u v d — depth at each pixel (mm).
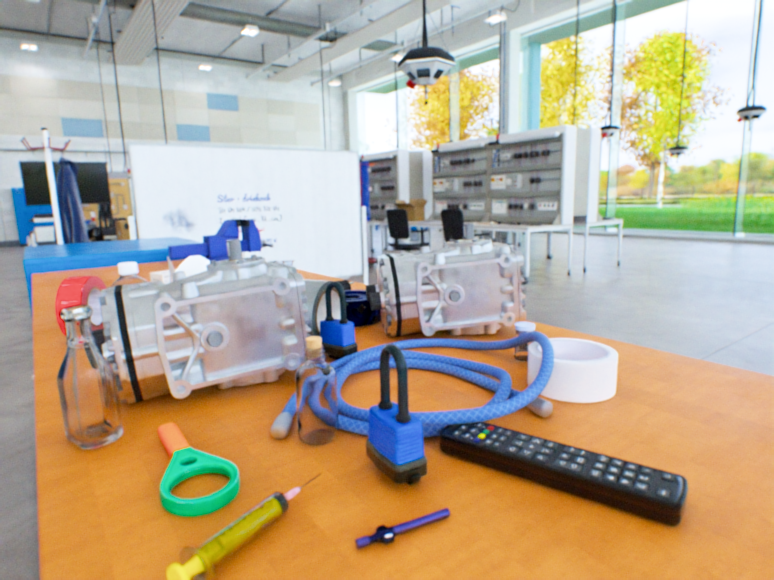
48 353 776
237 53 18194
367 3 11954
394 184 9405
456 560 311
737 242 10699
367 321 900
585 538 327
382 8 14277
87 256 1851
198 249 1856
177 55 17616
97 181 9711
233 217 4034
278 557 317
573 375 534
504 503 367
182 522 355
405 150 9289
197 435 488
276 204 4239
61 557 321
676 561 303
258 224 4168
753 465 406
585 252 7177
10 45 14826
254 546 328
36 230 4594
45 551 327
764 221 16050
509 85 14433
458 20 13246
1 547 1702
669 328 4201
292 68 17604
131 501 382
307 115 20864
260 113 19661
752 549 311
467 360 650
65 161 3417
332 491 388
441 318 785
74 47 15786
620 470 372
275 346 604
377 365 657
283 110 20210
